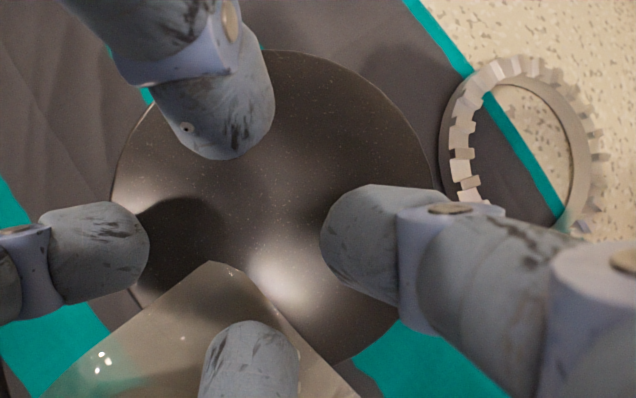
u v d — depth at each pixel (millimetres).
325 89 122
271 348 80
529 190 144
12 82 112
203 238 111
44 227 71
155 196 110
